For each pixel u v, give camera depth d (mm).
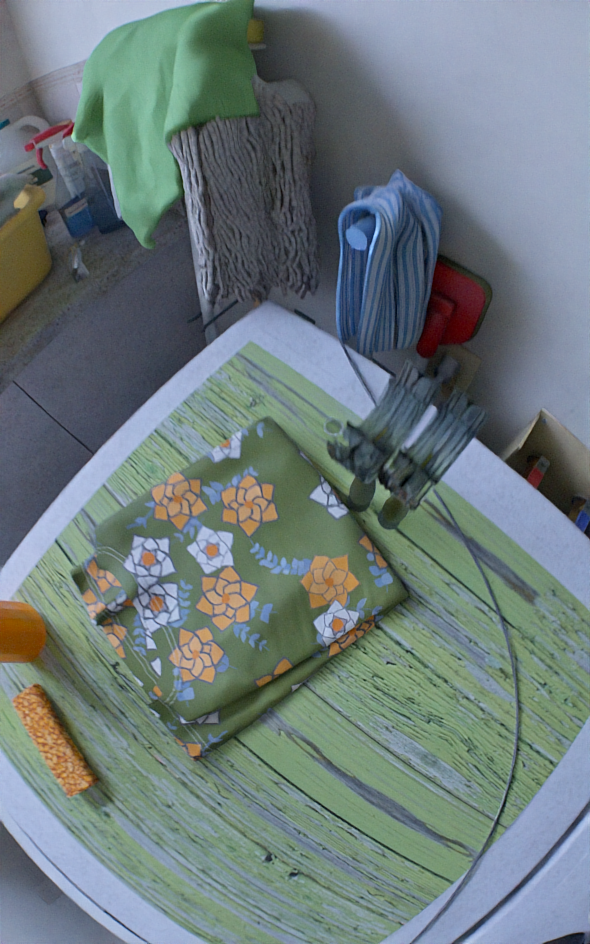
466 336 422
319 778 300
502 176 250
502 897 246
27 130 495
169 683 314
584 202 215
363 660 333
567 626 336
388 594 335
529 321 369
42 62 306
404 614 344
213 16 151
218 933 236
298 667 326
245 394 411
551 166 208
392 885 260
